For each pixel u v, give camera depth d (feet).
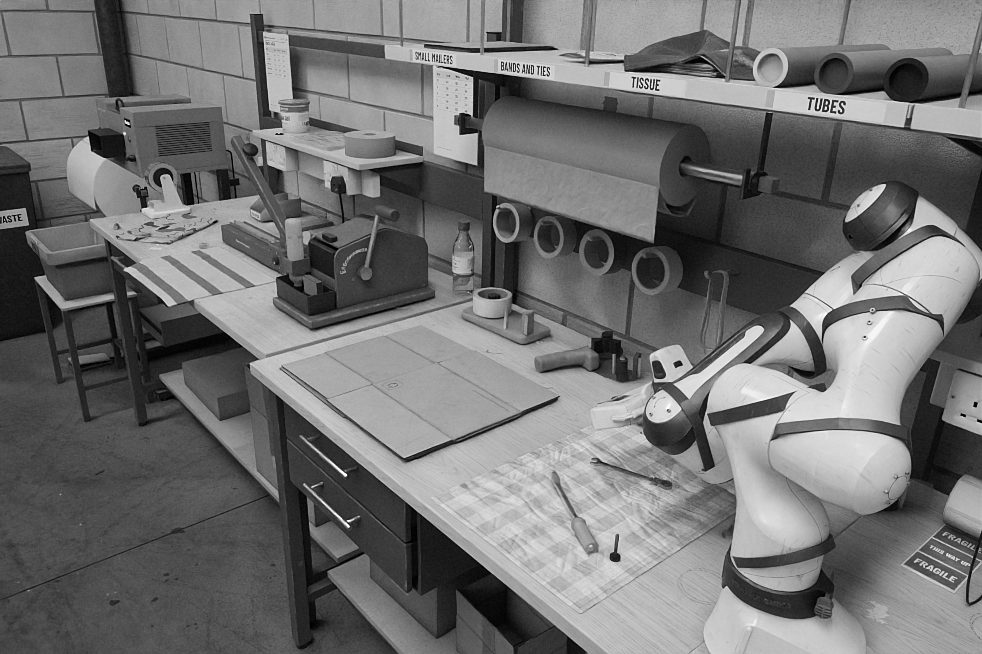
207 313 7.041
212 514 9.046
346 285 6.827
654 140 4.629
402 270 7.172
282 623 7.514
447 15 7.463
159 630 7.397
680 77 4.044
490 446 5.006
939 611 3.733
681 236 5.679
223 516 9.016
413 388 5.612
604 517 4.341
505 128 5.535
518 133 5.440
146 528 8.785
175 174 9.818
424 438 4.984
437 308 7.221
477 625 5.991
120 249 8.834
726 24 5.266
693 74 4.140
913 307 2.963
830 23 4.739
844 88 3.414
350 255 6.756
